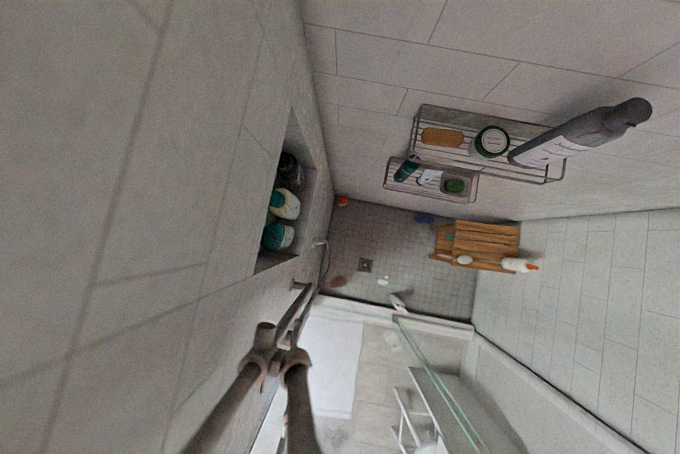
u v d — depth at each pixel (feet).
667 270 2.493
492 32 1.016
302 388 0.750
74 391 0.394
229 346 1.023
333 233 5.907
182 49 0.475
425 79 1.369
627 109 1.038
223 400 0.651
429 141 1.630
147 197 0.461
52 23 0.282
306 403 0.690
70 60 0.305
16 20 0.254
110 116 0.366
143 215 0.460
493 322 4.927
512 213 4.219
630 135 1.507
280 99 1.048
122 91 0.376
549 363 3.565
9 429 0.317
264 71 0.844
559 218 3.877
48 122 0.296
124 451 0.533
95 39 0.327
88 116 0.337
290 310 1.444
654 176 1.960
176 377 0.676
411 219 5.930
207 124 0.595
